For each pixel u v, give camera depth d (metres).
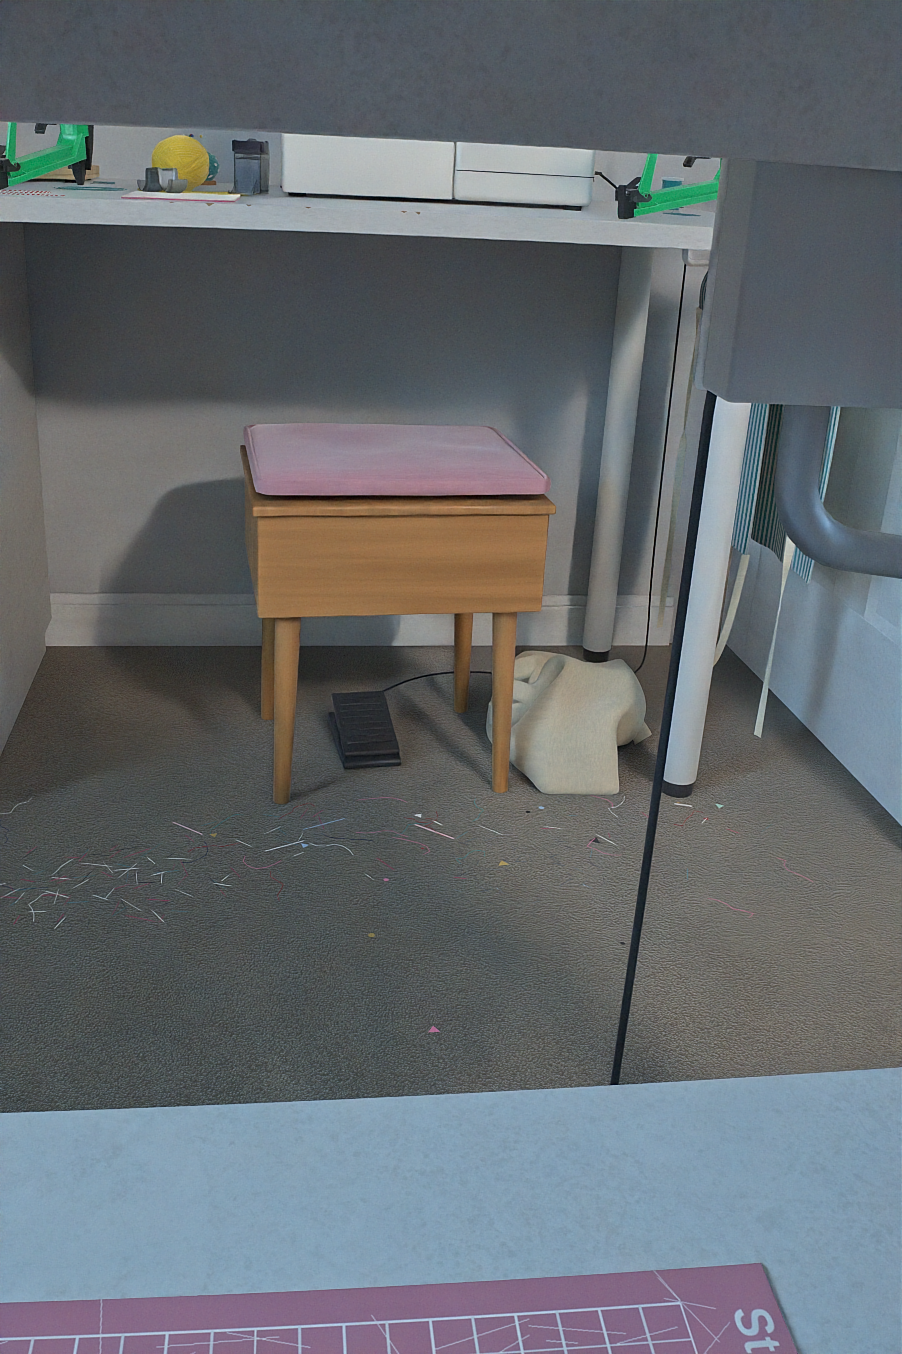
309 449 1.570
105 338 1.909
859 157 0.349
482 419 2.037
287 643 1.547
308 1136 0.424
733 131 0.342
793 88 0.339
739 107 0.340
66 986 1.266
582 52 0.329
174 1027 1.217
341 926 1.390
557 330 1.993
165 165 1.487
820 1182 0.415
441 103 0.330
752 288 0.384
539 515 1.525
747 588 2.120
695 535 0.541
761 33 0.332
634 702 1.745
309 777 1.709
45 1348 0.341
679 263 1.974
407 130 0.332
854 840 1.623
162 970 1.299
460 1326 0.356
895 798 1.651
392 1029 1.232
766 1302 0.368
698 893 1.489
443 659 2.121
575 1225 0.393
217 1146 0.417
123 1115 0.428
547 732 1.689
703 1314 0.363
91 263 1.861
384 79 0.326
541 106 0.333
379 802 1.654
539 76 0.330
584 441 2.074
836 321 0.391
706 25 0.330
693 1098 0.450
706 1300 0.368
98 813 1.589
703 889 1.497
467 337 1.980
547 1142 0.427
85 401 1.943
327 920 1.399
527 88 0.331
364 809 1.635
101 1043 1.189
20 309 1.802
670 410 2.071
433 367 1.992
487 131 0.334
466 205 1.508
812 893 1.500
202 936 1.358
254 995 1.270
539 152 1.491
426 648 2.163
